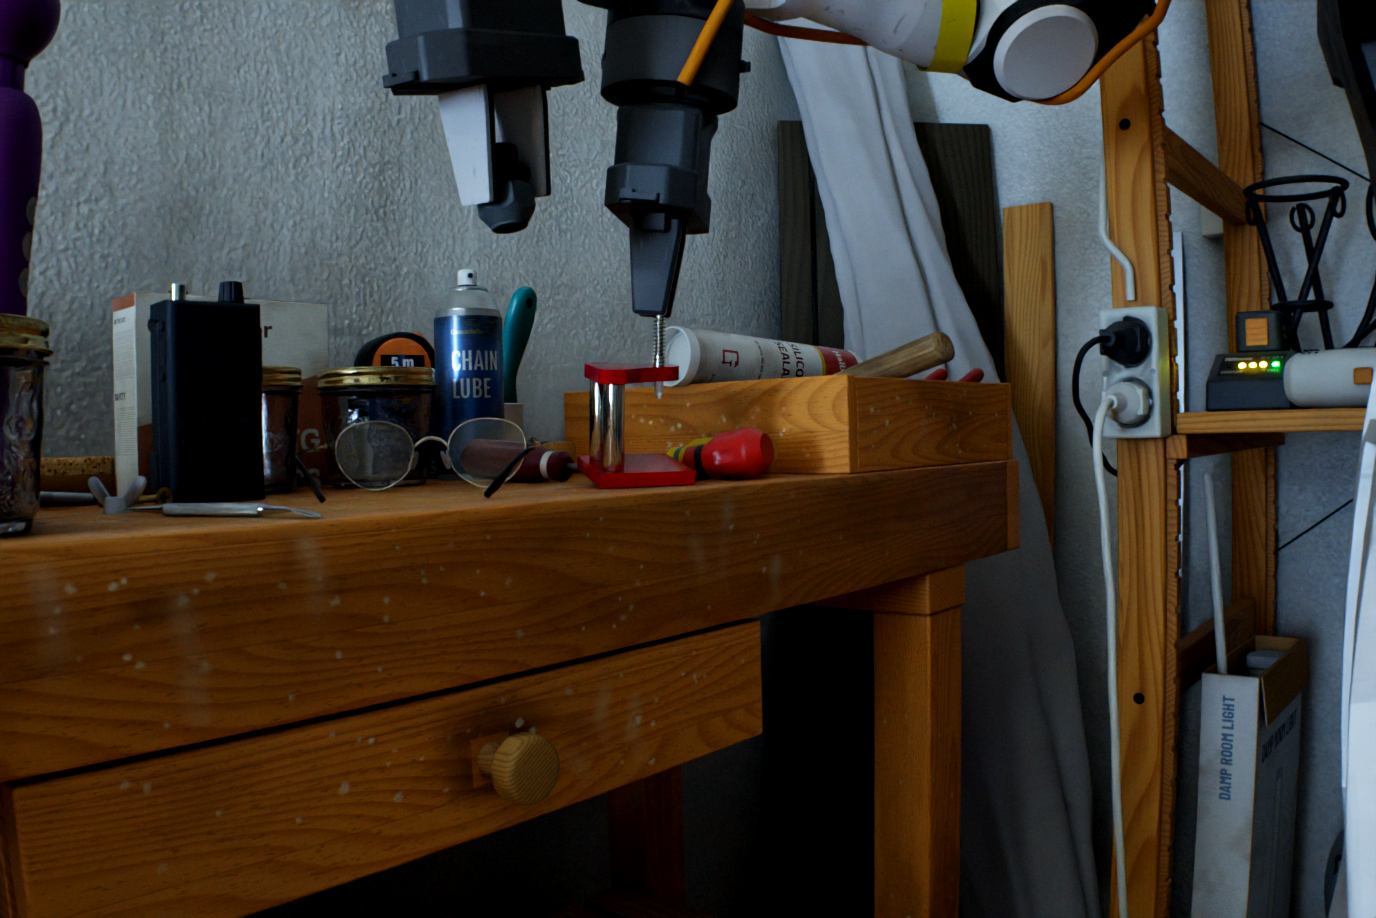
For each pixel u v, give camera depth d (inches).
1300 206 45.33
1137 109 35.70
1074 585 58.74
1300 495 50.68
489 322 33.64
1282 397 36.34
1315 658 50.31
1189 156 41.48
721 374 34.28
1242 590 50.71
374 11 40.40
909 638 34.42
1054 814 45.56
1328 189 49.08
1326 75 48.75
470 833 19.84
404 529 18.78
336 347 39.29
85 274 31.95
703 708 25.21
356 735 18.00
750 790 58.75
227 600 16.15
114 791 14.68
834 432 30.54
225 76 35.66
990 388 37.57
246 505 18.28
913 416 33.17
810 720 56.64
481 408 33.46
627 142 24.84
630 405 35.62
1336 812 49.54
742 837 58.05
